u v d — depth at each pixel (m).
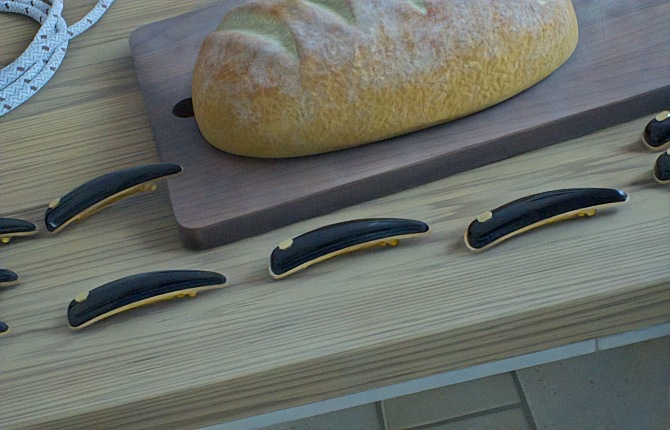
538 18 0.741
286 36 0.730
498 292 0.667
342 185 0.731
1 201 0.809
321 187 0.731
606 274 0.662
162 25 0.904
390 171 0.734
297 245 0.698
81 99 0.884
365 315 0.671
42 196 0.805
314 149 0.743
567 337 0.668
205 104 0.751
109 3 0.974
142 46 0.887
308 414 0.795
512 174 0.738
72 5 0.990
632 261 0.666
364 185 0.734
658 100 0.750
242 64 0.731
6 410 0.666
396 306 0.672
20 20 0.987
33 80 0.899
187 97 0.828
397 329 0.659
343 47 0.718
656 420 1.542
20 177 0.825
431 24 0.721
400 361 0.663
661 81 0.749
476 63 0.729
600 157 0.735
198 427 0.673
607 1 0.824
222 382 0.656
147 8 0.965
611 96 0.746
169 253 0.740
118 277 0.731
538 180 0.729
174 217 0.764
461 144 0.738
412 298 0.675
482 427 1.582
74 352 0.690
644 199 0.701
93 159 0.826
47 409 0.661
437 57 0.722
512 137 0.740
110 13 0.969
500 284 0.671
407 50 0.719
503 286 0.669
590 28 0.804
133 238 0.756
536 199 0.687
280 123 0.731
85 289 0.729
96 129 0.852
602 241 0.682
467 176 0.744
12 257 0.763
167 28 0.900
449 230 0.711
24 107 0.889
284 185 0.738
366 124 0.734
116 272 0.735
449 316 0.660
